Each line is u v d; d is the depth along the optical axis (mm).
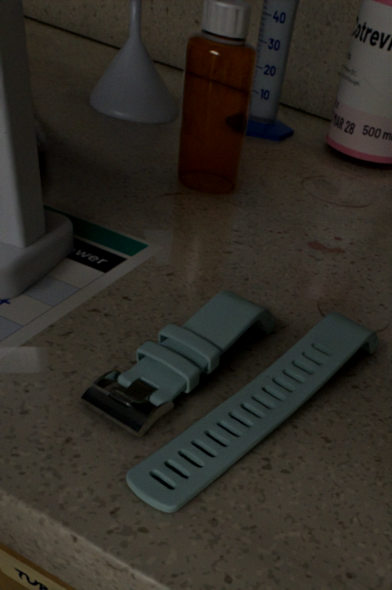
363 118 459
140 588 176
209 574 175
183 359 223
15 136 228
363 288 327
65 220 287
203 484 196
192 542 182
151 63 460
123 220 334
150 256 308
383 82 438
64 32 639
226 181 382
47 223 281
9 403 211
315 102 565
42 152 353
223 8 314
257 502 199
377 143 470
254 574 178
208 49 324
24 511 182
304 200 408
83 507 184
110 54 606
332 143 489
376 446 231
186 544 181
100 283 280
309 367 244
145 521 185
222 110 346
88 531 178
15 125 226
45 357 232
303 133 525
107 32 621
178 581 171
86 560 182
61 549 187
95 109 469
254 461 213
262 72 468
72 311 260
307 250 350
